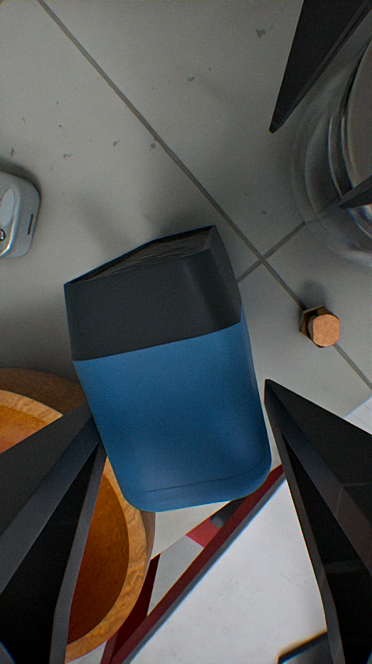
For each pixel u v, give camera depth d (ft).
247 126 0.772
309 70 0.342
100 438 0.401
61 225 0.839
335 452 0.293
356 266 0.804
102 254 0.843
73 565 0.338
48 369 0.903
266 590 1.585
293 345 0.845
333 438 0.311
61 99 0.792
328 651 1.579
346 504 0.254
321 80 0.746
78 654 0.689
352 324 0.826
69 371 0.899
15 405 0.612
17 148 0.817
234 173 0.790
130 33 0.759
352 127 0.449
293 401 0.379
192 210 0.810
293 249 0.808
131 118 0.787
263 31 0.739
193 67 0.761
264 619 1.611
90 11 0.758
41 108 0.798
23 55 0.782
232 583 1.592
